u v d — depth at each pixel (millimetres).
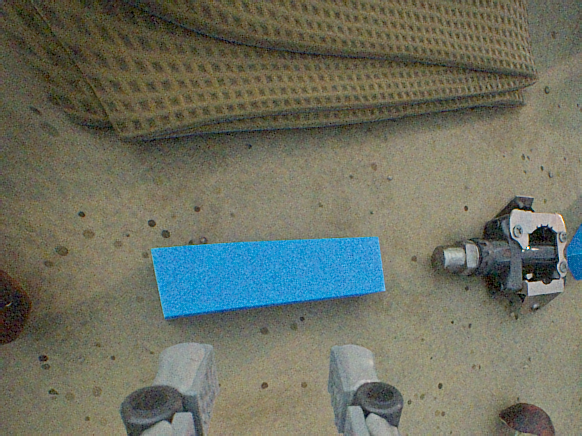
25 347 136
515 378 267
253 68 150
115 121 132
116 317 149
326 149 186
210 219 163
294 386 188
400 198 209
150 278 154
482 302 246
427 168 217
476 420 252
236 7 141
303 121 168
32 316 136
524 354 270
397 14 175
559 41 263
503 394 262
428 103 200
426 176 217
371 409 94
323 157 186
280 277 156
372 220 202
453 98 205
